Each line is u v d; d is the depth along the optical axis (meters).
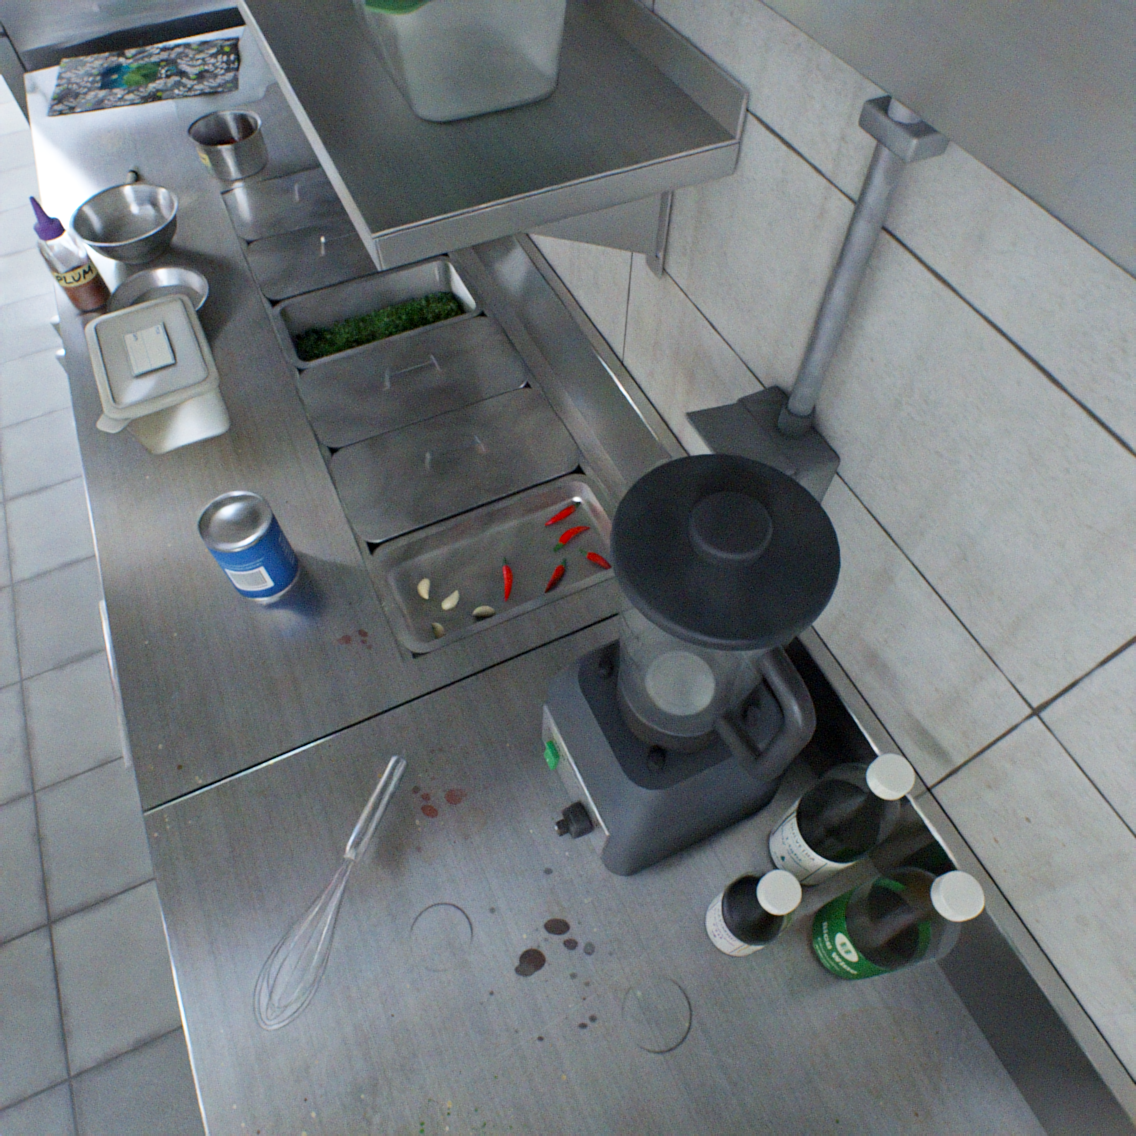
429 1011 0.717
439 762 0.845
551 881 0.780
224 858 0.788
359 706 0.879
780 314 0.635
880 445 0.581
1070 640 0.480
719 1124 0.671
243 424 1.107
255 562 0.886
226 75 1.656
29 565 1.999
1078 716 0.496
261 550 0.879
